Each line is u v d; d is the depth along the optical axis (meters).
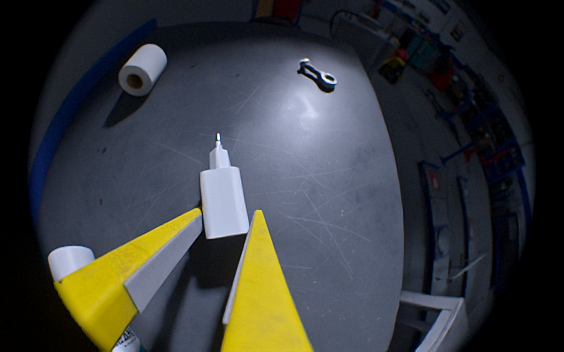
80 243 0.076
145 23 0.214
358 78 0.259
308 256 0.130
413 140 1.602
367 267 0.133
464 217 1.330
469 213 1.324
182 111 0.164
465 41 1.569
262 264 0.054
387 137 0.208
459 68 2.470
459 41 1.718
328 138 0.183
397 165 1.368
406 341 0.661
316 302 0.114
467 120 2.612
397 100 1.895
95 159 0.118
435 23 1.752
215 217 0.090
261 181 0.150
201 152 0.150
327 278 0.124
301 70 0.231
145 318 0.074
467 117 2.580
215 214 0.091
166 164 0.138
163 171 0.135
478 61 1.747
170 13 0.288
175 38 0.238
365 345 0.094
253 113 0.178
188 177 0.138
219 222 0.089
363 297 0.119
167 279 0.099
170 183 0.132
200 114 0.167
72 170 0.100
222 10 0.607
